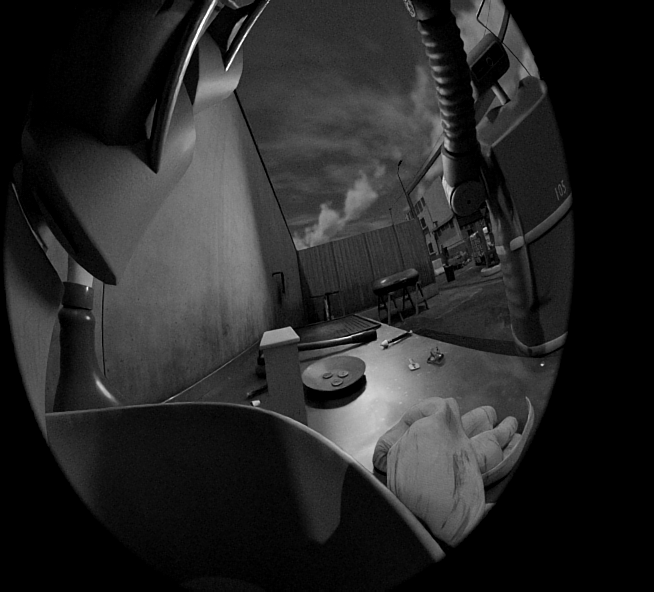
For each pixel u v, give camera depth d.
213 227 0.535
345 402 0.223
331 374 0.328
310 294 4.298
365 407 0.193
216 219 0.564
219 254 0.550
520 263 0.116
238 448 0.070
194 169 0.451
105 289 0.149
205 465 0.062
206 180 0.521
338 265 4.348
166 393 0.218
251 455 0.066
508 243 0.156
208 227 0.503
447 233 11.404
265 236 1.290
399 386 0.203
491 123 0.162
